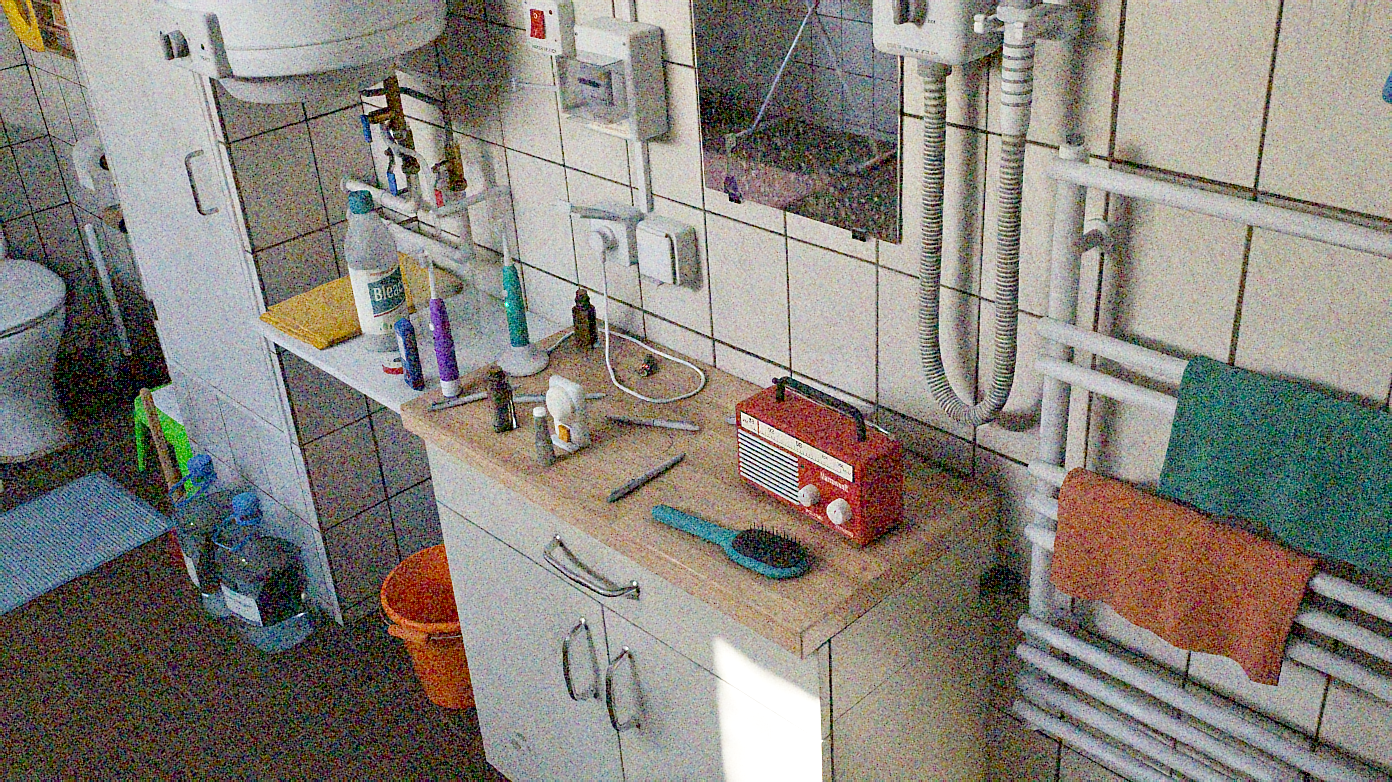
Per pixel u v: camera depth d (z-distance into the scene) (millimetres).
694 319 2046
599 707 1992
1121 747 1748
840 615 1544
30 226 3943
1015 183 1433
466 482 2020
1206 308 1411
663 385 2011
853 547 1628
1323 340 1331
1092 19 1377
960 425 1732
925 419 1773
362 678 2737
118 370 3967
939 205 1552
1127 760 1622
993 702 1894
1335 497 1273
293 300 2427
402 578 2665
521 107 2157
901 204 1658
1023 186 1518
